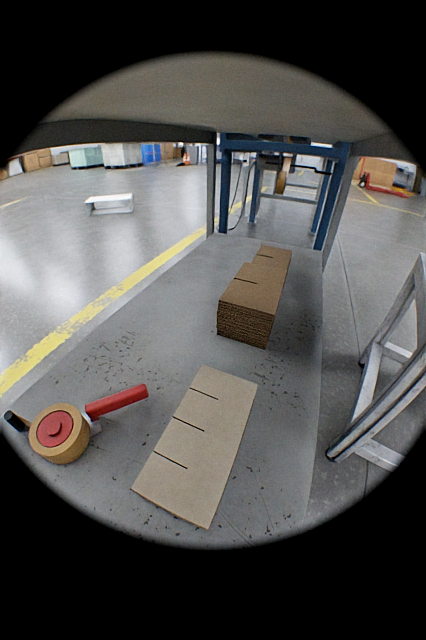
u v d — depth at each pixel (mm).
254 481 354
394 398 342
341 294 1199
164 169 7196
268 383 520
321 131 644
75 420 378
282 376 537
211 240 1267
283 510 313
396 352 677
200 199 3116
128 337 632
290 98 279
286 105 332
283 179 1339
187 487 283
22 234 1965
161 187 3980
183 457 317
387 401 354
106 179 5229
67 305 1063
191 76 205
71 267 1390
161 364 559
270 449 399
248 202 3032
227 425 360
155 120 585
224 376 439
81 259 1487
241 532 287
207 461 313
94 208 2700
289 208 2836
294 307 766
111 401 424
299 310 753
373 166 5701
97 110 359
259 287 626
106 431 416
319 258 1107
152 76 197
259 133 993
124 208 2656
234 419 369
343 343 896
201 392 411
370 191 5210
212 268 988
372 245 1872
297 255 1127
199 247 1179
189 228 2044
